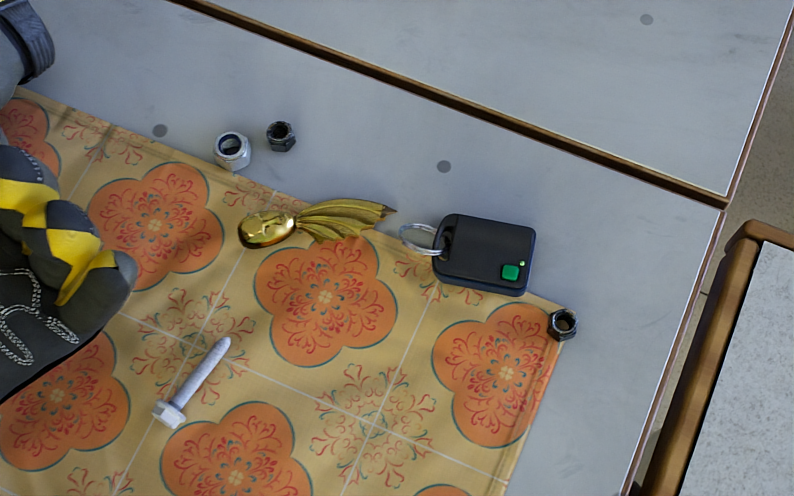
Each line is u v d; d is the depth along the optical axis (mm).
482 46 548
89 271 397
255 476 464
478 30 552
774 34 549
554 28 552
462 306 493
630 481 463
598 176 519
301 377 481
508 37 550
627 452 467
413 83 543
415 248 484
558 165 521
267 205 514
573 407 475
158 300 496
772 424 471
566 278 498
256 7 560
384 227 510
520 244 492
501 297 494
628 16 554
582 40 549
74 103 539
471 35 551
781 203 1324
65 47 552
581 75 541
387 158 524
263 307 494
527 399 475
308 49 558
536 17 555
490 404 475
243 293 497
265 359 484
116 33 555
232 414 475
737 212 1320
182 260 504
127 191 518
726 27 551
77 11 560
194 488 462
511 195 515
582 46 548
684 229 507
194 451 468
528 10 556
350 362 483
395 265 501
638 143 525
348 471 464
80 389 480
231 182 519
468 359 483
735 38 548
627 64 543
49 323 436
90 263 399
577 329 489
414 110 534
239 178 520
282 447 469
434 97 546
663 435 493
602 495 460
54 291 443
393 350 485
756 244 505
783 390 476
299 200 515
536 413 474
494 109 534
